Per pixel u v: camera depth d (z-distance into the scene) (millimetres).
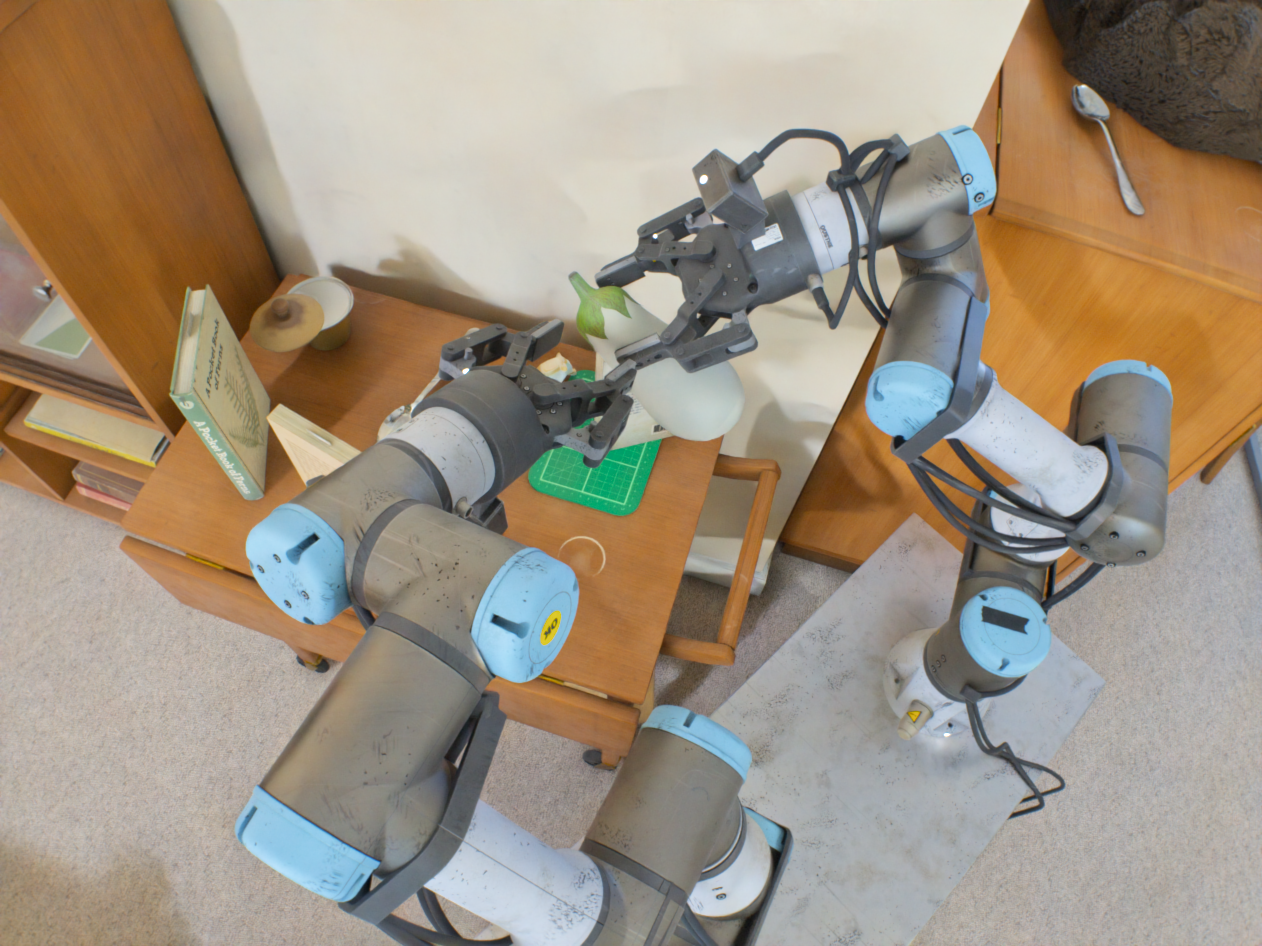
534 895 406
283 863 313
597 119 811
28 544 1588
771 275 586
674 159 826
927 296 587
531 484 928
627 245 949
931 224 570
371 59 822
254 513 893
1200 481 1837
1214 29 799
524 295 1082
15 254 1049
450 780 373
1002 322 969
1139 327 905
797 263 580
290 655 1516
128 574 1572
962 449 621
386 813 339
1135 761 1502
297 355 1003
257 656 1511
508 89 809
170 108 860
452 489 461
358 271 1141
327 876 320
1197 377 936
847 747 916
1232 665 1610
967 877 1387
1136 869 1400
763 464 974
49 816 1337
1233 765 1503
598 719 851
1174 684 1583
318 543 392
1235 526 1781
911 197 556
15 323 1084
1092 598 1671
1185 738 1528
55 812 1342
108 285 854
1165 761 1503
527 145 865
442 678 359
